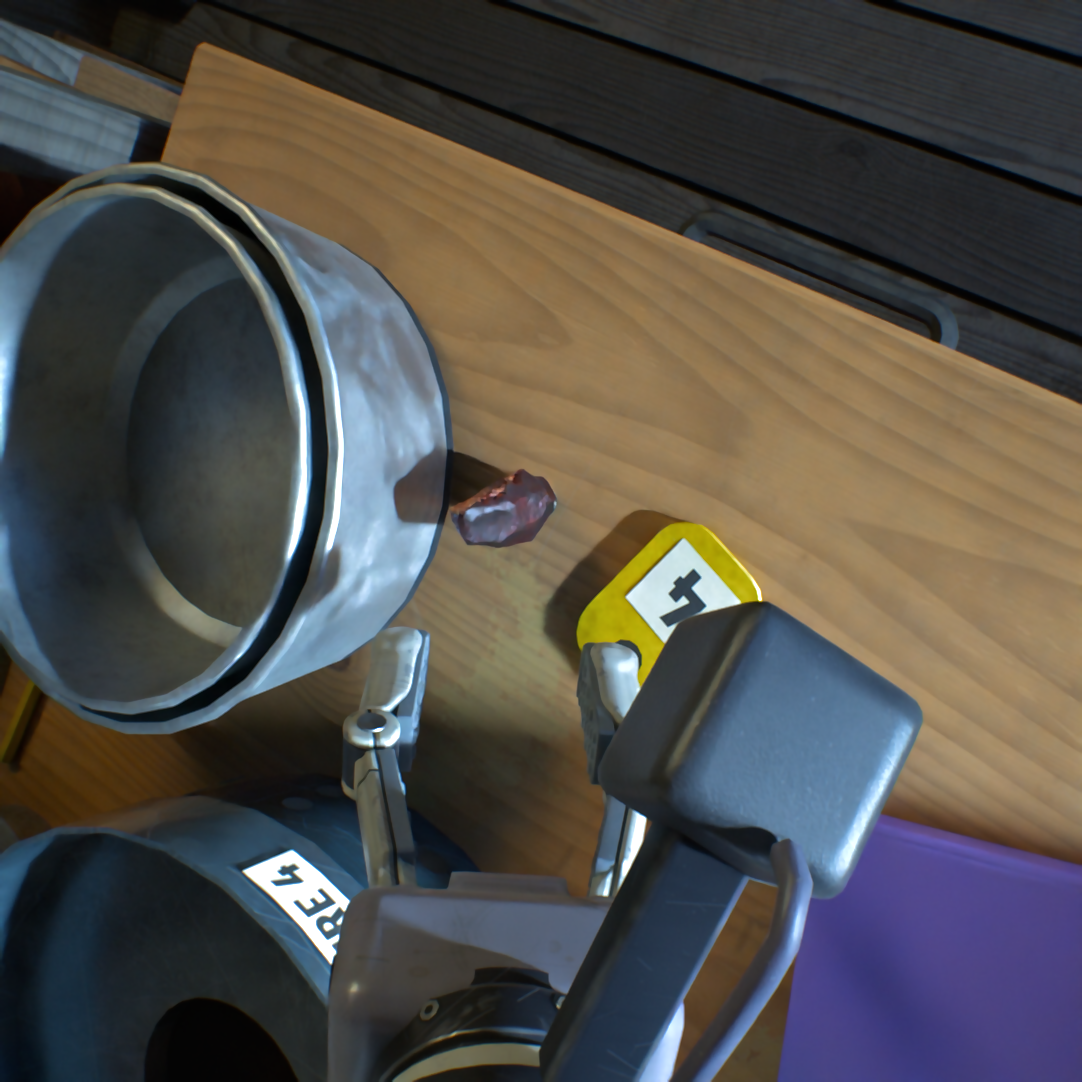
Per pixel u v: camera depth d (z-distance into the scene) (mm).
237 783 428
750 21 1272
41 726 513
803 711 115
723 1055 111
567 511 377
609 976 133
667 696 123
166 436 435
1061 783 308
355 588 353
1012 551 312
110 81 1035
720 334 349
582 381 373
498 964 173
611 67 1357
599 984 133
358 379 335
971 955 311
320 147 420
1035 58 1132
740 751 113
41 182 525
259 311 410
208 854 336
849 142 1226
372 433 339
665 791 112
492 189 385
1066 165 1124
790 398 340
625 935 131
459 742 403
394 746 236
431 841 398
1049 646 308
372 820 215
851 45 1220
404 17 1496
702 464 354
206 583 429
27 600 401
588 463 373
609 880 209
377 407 343
